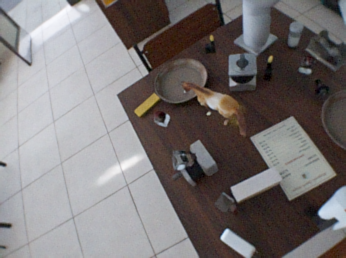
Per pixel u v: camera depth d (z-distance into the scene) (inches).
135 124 30.78
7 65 118.46
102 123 72.23
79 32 105.15
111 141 67.67
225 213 22.03
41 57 106.99
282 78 26.82
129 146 64.73
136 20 77.05
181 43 36.55
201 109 28.49
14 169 76.51
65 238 57.63
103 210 58.04
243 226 20.95
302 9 68.00
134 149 63.70
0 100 102.78
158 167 26.69
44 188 67.83
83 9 116.41
